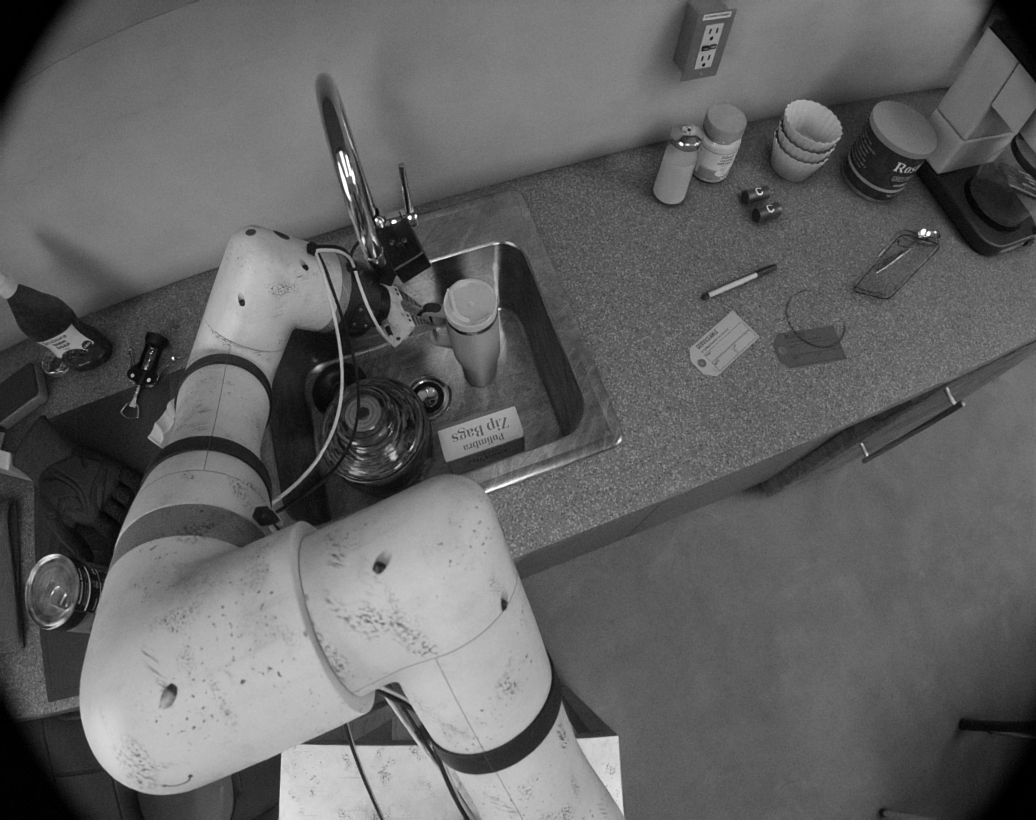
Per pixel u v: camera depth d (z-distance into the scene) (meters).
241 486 0.416
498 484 0.735
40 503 0.653
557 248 0.895
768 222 0.928
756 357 0.823
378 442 0.768
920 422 1.471
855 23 0.877
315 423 0.948
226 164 0.718
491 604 0.317
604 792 0.422
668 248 0.900
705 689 1.454
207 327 0.592
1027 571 1.576
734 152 0.897
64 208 0.658
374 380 0.829
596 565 1.581
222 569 0.301
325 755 0.674
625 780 1.364
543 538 0.712
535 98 0.819
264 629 0.274
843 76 0.994
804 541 1.617
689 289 0.869
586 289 0.865
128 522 0.361
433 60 0.704
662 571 1.578
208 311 0.591
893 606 1.541
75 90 0.537
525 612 0.349
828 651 1.493
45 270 0.724
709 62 0.807
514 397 0.975
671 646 1.498
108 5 0.256
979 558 1.595
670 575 1.574
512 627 0.331
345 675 0.291
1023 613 1.522
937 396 1.001
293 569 0.294
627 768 1.375
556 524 0.719
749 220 0.928
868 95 1.069
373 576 0.296
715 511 1.649
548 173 0.959
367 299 0.687
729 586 1.564
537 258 0.883
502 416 0.877
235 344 0.593
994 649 1.483
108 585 0.315
